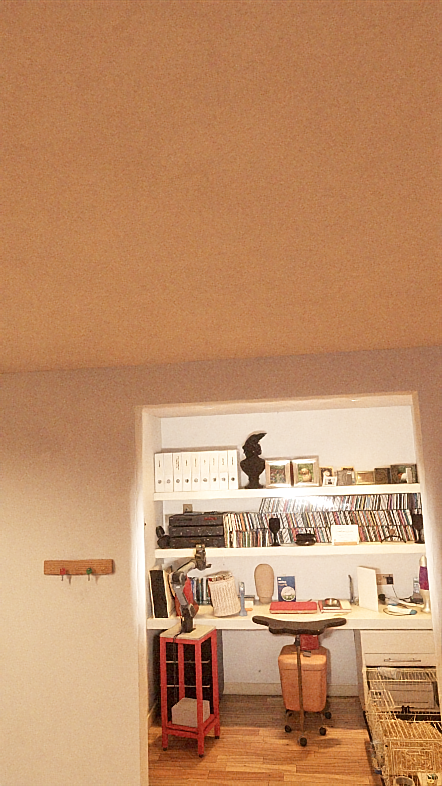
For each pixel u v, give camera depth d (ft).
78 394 8.069
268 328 6.171
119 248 3.803
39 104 2.294
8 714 7.551
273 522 14.474
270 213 3.364
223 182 2.977
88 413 8.008
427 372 7.448
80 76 2.141
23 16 1.851
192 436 16.093
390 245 3.935
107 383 8.034
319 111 2.409
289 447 15.675
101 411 7.986
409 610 13.241
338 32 1.972
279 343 6.950
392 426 15.377
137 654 7.434
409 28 1.966
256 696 14.733
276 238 3.737
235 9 1.856
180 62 2.088
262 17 1.893
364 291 4.970
